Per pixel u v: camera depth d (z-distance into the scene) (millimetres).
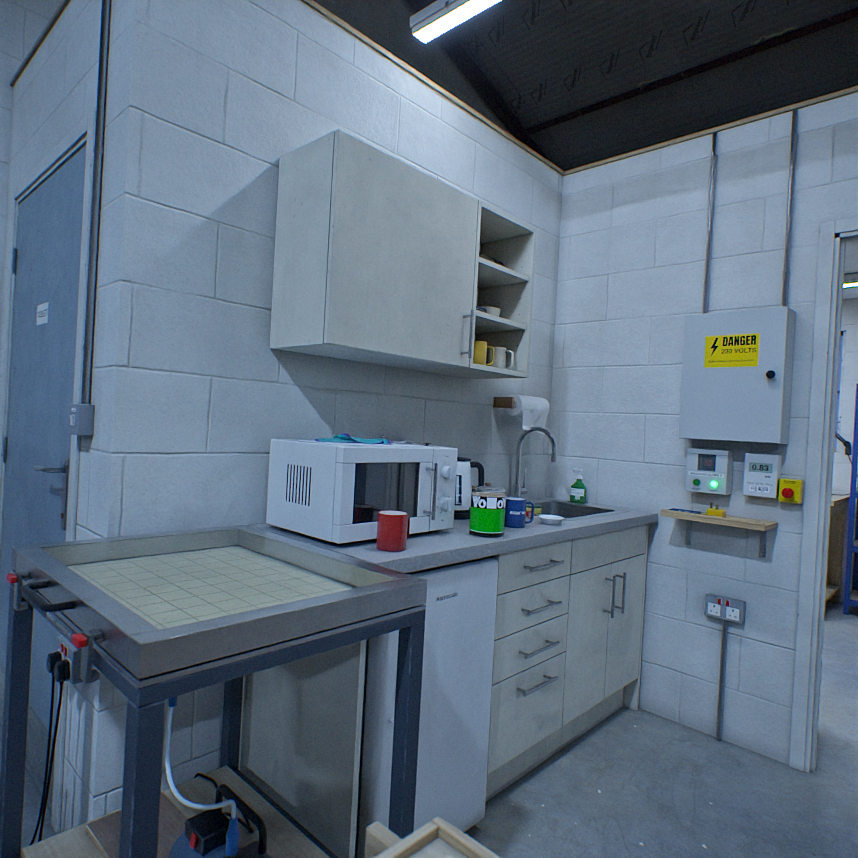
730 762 2262
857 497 4343
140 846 826
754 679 2359
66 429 1801
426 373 2365
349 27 2002
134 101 1526
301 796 1575
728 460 2387
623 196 2814
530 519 2070
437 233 1940
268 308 1835
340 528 1532
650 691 2644
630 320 2769
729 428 2333
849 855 1781
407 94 2224
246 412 1795
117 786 1567
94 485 1603
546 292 2977
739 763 2259
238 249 1753
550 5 3953
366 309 1733
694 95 4325
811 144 2287
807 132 2298
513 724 1930
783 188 2348
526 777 2092
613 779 2108
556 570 2087
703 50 3972
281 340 1793
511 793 1995
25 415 2147
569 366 2983
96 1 1737
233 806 1101
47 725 1831
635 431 2734
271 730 1685
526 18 4089
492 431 2699
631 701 2663
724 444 2466
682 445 2585
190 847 1195
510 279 2345
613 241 2842
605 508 2676
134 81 1524
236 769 1714
